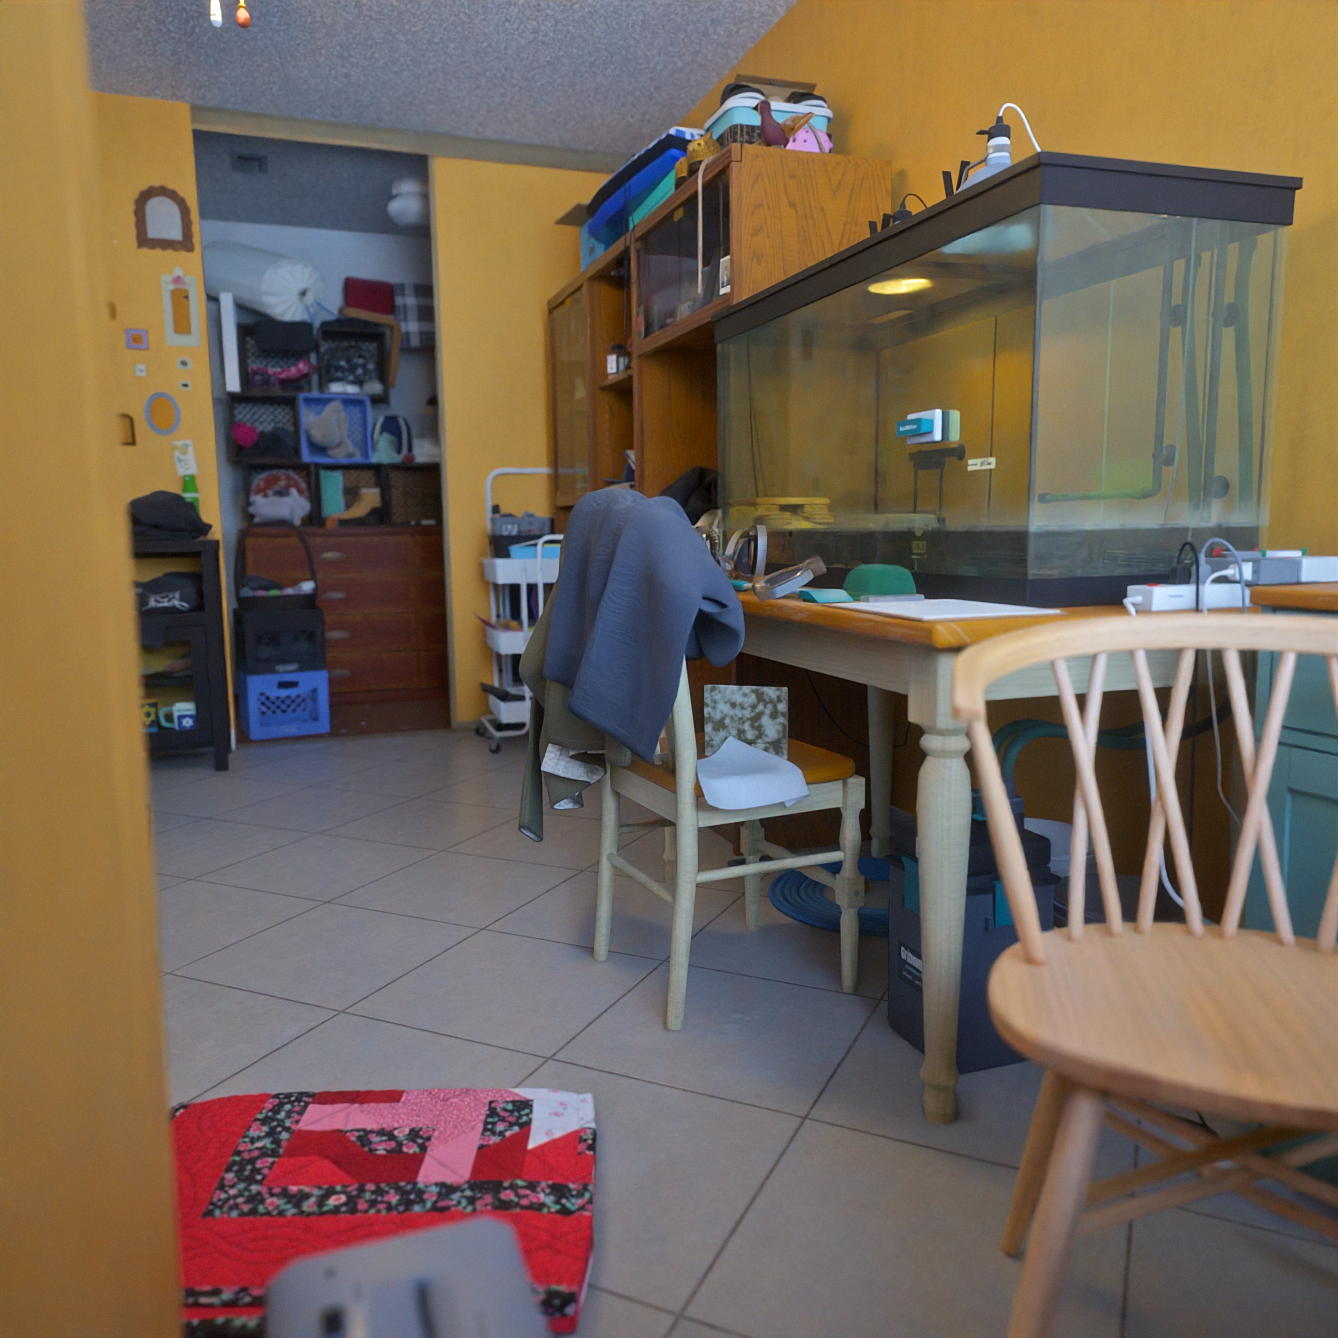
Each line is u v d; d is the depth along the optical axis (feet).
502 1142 4.952
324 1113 5.221
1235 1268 4.352
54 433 1.642
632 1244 4.509
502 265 15.338
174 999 6.933
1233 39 6.349
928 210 5.950
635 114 14.219
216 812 11.499
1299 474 6.069
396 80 13.093
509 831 10.598
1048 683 5.275
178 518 12.978
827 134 10.135
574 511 6.619
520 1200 4.521
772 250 9.150
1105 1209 3.302
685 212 10.161
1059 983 3.530
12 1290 1.176
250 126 14.030
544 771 7.227
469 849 10.025
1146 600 5.180
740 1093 5.673
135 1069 2.073
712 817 6.314
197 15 11.471
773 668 9.601
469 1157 4.836
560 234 15.556
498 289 15.356
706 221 10.972
